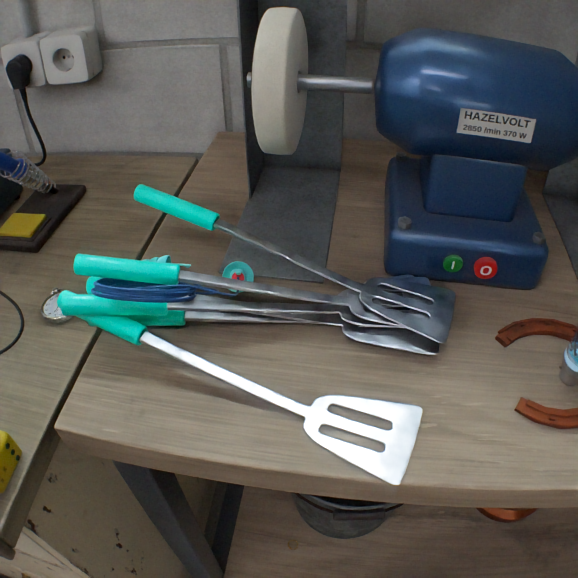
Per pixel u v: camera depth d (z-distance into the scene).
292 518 0.935
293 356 0.441
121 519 0.639
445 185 0.470
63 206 0.694
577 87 0.377
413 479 0.350
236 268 0.494
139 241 0.649
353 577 0.840
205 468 0.378
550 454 0.356
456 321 0.468
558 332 0.443
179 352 0.413
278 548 0.888
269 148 0.462
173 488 0.533
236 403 0.404
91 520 0.548
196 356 0.413
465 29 0.605
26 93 0.703
